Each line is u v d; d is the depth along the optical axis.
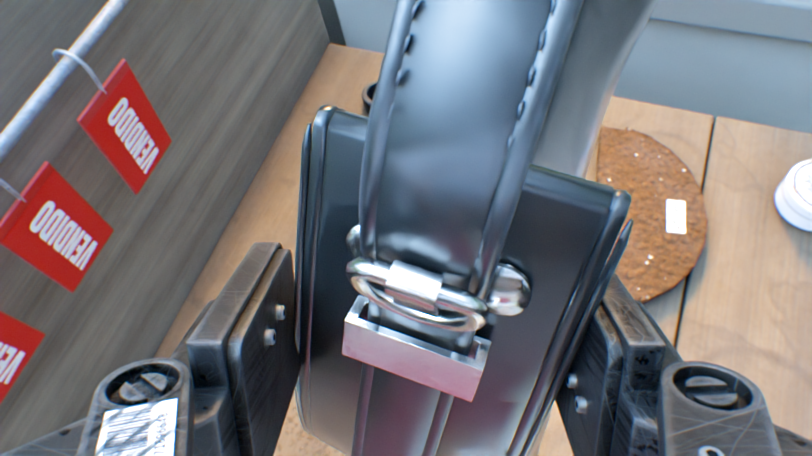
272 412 0.104
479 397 0.111
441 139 0.061
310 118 0.686
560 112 0.212
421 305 0.072
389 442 0.121
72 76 0.399
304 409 0.150
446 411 0.107
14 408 0.426
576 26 0.205
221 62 0.546
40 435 0.456
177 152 0.521
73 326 0.459
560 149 0.218
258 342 0.096
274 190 0.643
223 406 0.085
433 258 0.072
